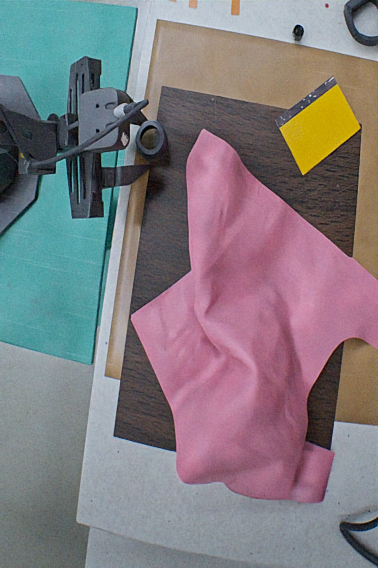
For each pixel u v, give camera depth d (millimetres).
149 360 567
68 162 541
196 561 602
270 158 609
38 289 626
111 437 550
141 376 563
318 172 603
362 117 615
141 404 556
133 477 540
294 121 613
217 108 624
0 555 1302
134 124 605
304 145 607
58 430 1383
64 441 1376
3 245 639
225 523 525
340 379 553
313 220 592
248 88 628
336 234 587
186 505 531
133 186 609
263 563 512
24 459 1366
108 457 545
